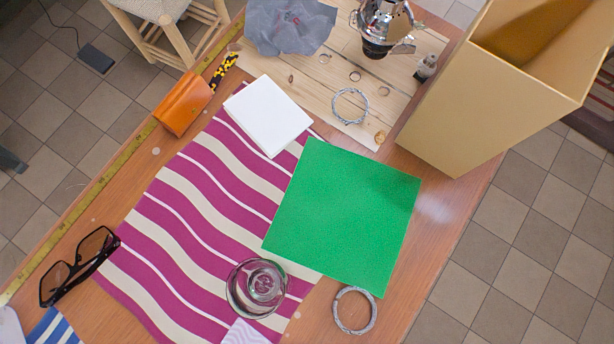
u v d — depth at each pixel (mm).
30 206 1469
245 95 644
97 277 562
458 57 368
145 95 1615
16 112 1584
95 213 591
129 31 1433
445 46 687
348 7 709
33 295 554
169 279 563
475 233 1465
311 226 588
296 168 615
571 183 1530
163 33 1707
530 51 604
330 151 624
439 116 480
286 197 600
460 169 572
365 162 620
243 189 605
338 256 575
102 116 1584
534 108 364
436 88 433
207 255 574
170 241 580
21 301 551
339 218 592
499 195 1510
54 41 1688
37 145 1543
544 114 362
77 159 1528
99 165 1522
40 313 547
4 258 1409
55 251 573
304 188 606
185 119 587
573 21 507
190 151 622
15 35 1670
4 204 1469
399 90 660
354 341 543
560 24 532
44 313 547
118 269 566
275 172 614
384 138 618
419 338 1352
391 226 591
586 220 1486
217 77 639
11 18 1615
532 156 1561
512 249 1449
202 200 599
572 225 1479
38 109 1590
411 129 557
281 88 657
